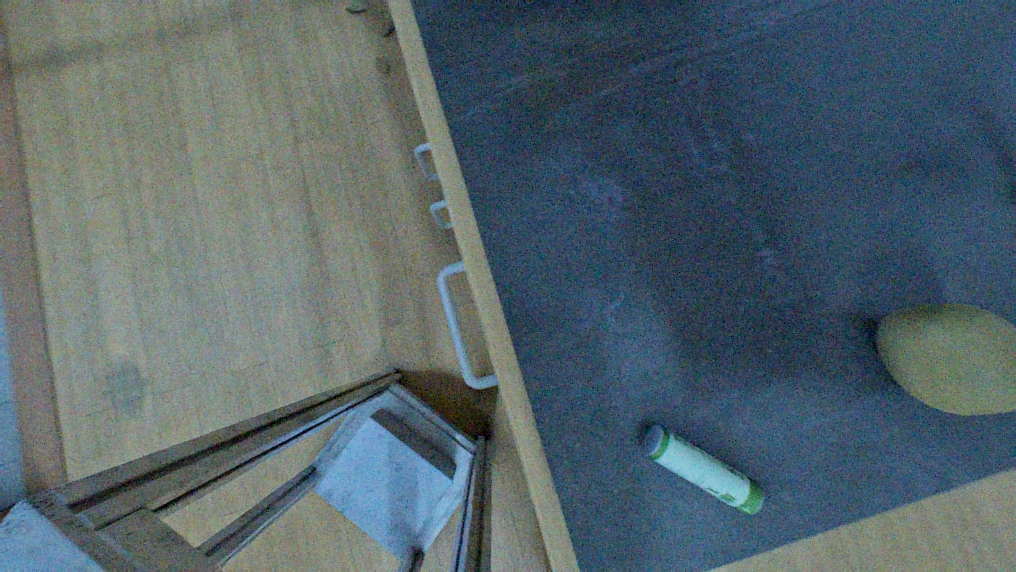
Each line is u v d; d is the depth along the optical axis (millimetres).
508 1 224
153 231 1139
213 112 1191
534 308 200
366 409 929
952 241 206
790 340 198
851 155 212
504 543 1028
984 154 213
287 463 1053
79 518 241
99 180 1160
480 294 204
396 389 946
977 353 155
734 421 193
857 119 215
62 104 1192
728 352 197
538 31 222
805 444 191
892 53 221
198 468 333
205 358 1090
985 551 188
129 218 1144
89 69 1209
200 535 1027
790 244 205
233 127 1185
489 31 222
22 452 1050
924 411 194
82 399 1073
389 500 807
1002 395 153
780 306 201
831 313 200
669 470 190
